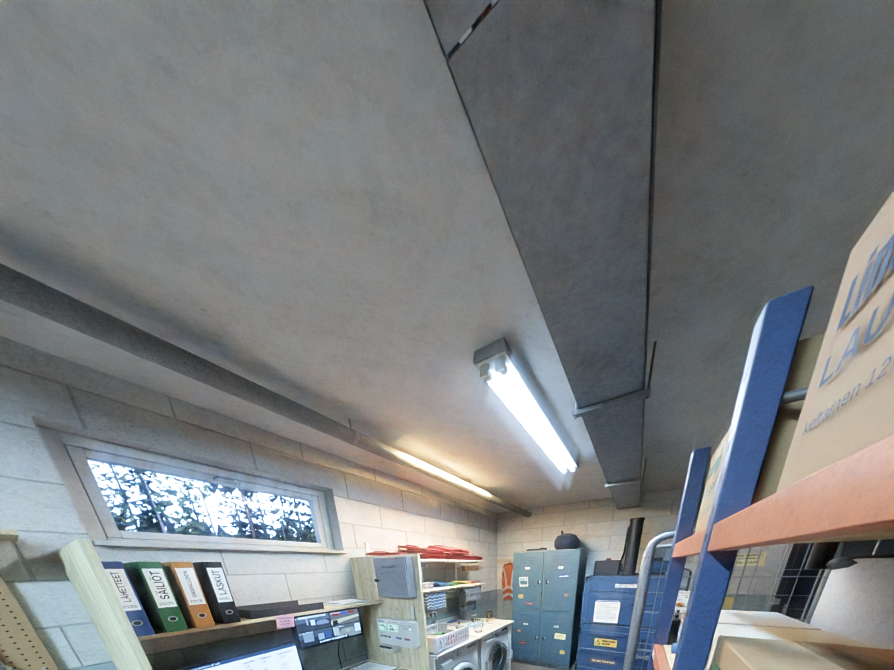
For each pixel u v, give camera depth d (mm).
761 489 378
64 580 918
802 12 344
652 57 305
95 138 429
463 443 1516
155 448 1066
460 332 800
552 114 342
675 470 2050
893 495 107
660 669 660
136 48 357
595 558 3091
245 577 1340
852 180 498
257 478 1397
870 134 445
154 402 1024
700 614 414
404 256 602
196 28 345
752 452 338
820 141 451
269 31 348
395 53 365
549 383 1034
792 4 339
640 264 516
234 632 1334
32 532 857
